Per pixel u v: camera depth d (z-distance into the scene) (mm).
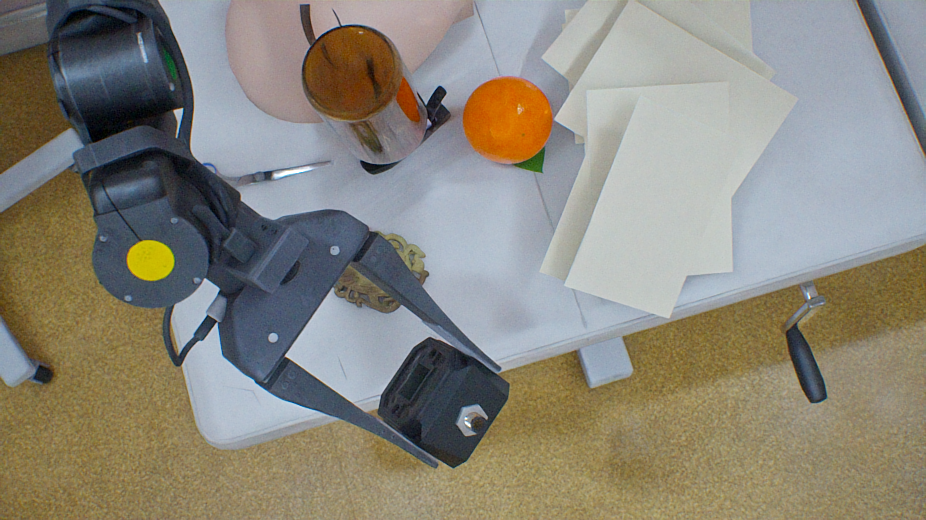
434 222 1052
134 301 629
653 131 937
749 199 1042
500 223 1049
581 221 977
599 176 973
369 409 1047
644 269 972
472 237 1047
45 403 1683
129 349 1697
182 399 1674
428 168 1066
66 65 624
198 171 660
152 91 632
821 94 1064
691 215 980
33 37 1810
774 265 1028
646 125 932
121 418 1671
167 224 611
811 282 1169
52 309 1719
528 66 1087
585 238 933
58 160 1675
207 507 1632
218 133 1086
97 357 1697
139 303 630
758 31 1084
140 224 609
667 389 1640
